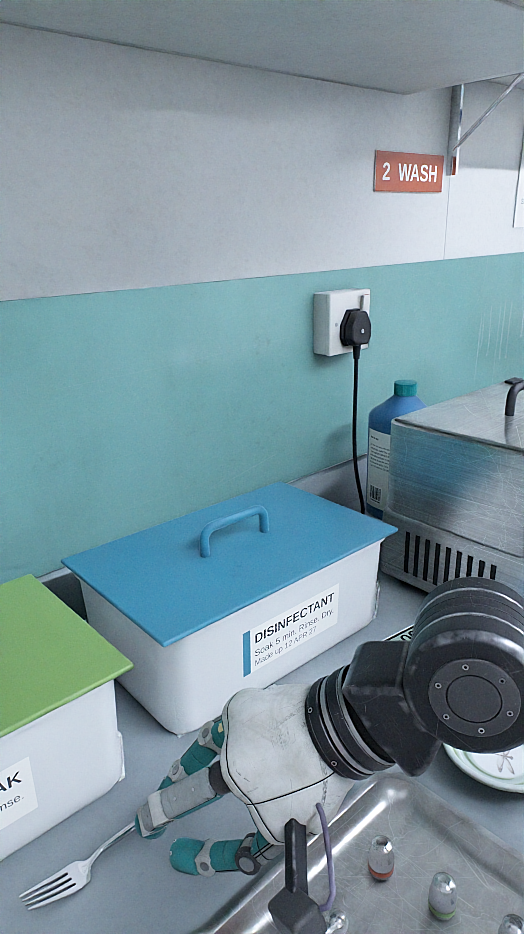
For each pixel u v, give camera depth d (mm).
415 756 337
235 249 788
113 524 766
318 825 381
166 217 714
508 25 602
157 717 591
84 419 705
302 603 633
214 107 719
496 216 1160
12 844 471
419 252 1036
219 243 770
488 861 457
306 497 782
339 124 851
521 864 442
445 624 317
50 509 705
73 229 647
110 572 623
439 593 357
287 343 883
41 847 482
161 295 730
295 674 658
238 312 811
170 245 726
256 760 360
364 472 1060
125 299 701
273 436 911
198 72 696
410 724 333
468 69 773
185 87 690
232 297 799
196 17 554
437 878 421
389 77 804
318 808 353
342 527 703
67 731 475
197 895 444
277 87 769
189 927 425
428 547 748
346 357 974
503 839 479
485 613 320
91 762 500
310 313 898
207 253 762
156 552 659
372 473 980
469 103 1024
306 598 636
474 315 1188
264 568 623
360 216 922
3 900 445
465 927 419
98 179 651
